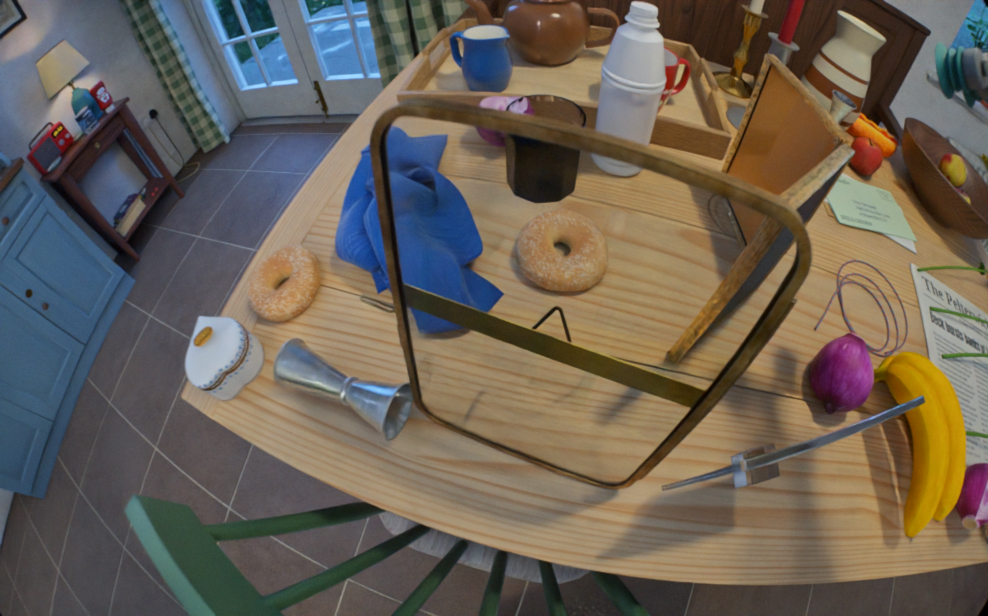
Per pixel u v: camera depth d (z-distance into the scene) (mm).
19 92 664
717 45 878
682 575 220
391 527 512
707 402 159
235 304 367
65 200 1098
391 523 515
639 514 249
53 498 831
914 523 159
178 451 995
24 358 792
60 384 985
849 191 400
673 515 245
